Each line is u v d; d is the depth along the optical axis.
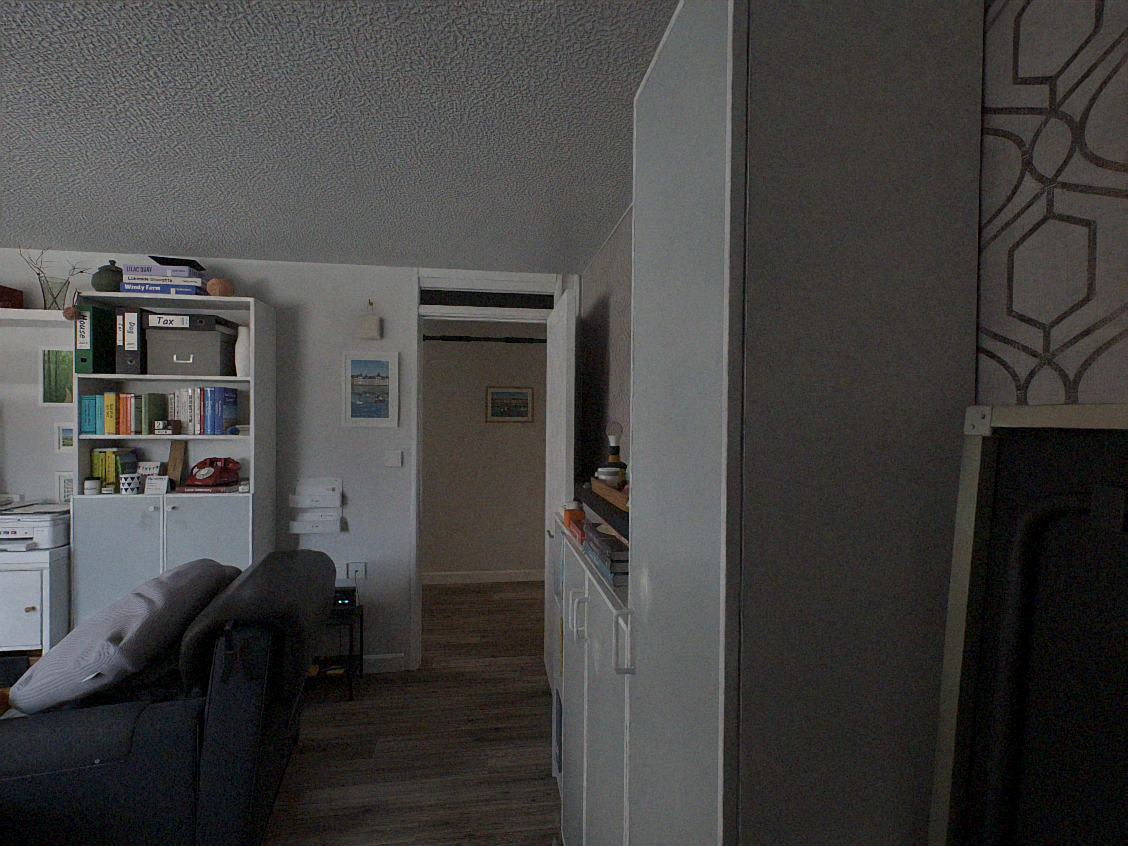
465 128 1.574
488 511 4.715
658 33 1.180
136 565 2.599
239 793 1.581
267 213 2.254
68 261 2.813
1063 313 0.538
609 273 2.493
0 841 1.422
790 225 0.596
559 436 2.598
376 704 2.705
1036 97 0.567
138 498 2.596
